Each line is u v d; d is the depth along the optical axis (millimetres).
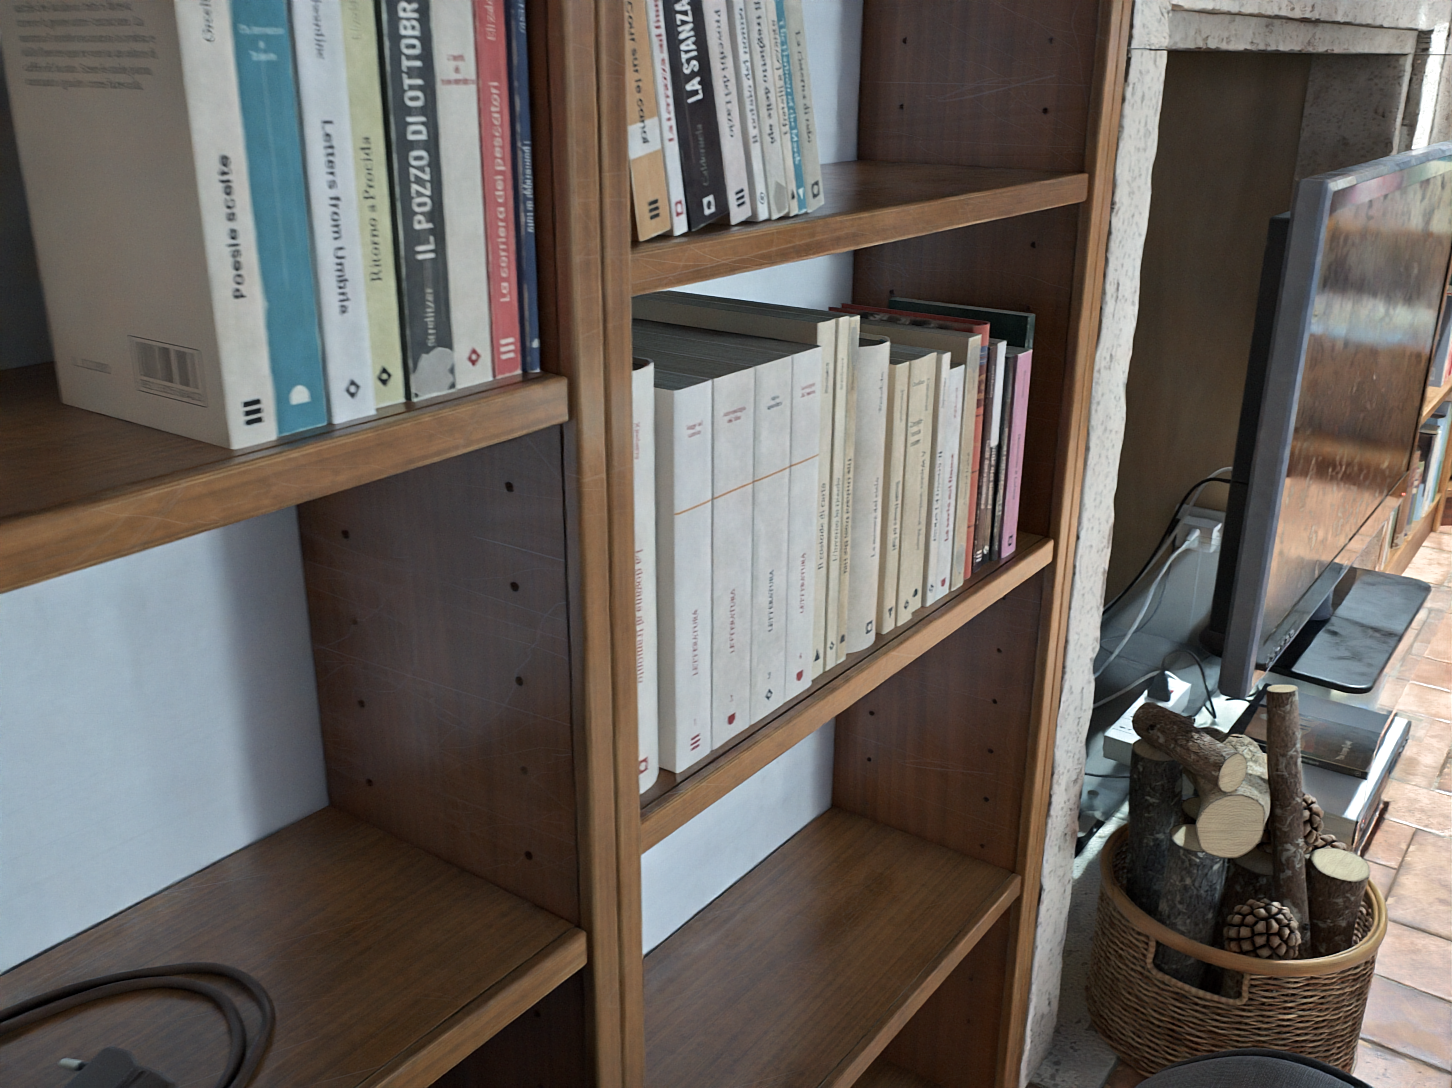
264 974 641
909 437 887
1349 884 1460
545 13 538
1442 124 2303
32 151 486
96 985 628
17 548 393
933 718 1232
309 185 468
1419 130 2210
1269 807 1427
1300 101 2246
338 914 686
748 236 663
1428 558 3096
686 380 688
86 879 669
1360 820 1794
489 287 555
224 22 428
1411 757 2215
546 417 568
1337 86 2204
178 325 463
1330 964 1400
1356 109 2197
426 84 503
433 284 526
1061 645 1165
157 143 440
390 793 748
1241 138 2316
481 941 666
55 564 404
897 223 782
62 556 405
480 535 641
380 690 726
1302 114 2250
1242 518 1577
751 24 655
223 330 451
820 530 822
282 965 648
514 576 635
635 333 802
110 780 669
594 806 651
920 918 1158
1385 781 1938
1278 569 1561
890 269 1128
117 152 455
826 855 1249
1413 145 2200
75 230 484
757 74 668
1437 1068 1536
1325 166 2248
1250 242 2355
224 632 705
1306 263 1391
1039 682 1155
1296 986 1408
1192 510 2543
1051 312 1055
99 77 449
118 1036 600
